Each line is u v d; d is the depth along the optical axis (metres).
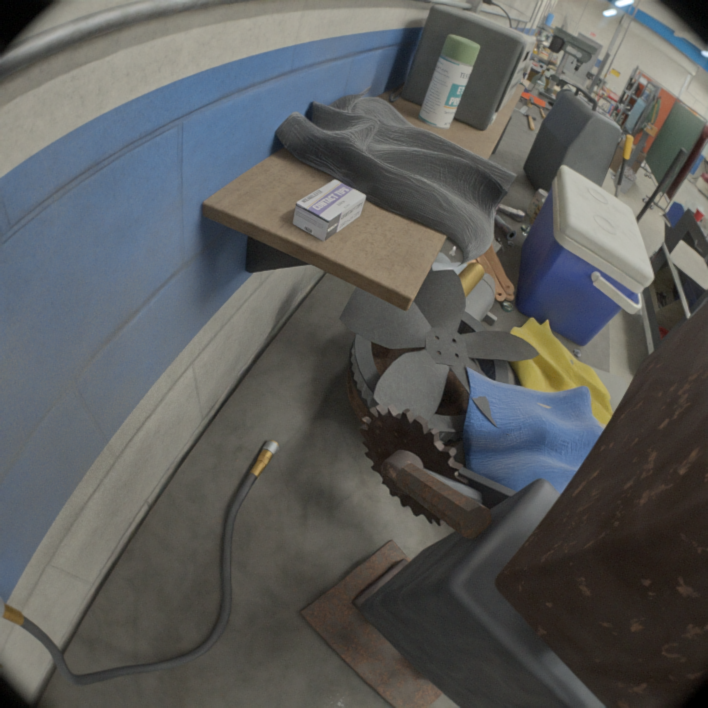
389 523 0.788
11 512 0.323
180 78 0.301
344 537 0.754
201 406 0.786
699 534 0.077
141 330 0.475
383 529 0.778
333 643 0.622
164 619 0.583
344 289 1.107
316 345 0.986
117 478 0.561
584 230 0.942
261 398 0.878
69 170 0.248
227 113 0.404
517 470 0.719
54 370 0.342
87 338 0.377
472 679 0.337
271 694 0.551
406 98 0.800
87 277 0.337
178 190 0.407
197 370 0.695
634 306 0.995
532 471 0.701
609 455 0.179
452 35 0.604
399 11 0.611
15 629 0.346
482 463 0.801
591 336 1.170
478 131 0.798
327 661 0.610
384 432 0.661
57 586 0.456
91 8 0.159
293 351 0.962
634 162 4.817
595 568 0.112
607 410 1.007
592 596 0.117
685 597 0.084
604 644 0.120
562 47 2.966
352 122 0.560
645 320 2.447
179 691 0.510
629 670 0.113
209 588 0.640
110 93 0.239
